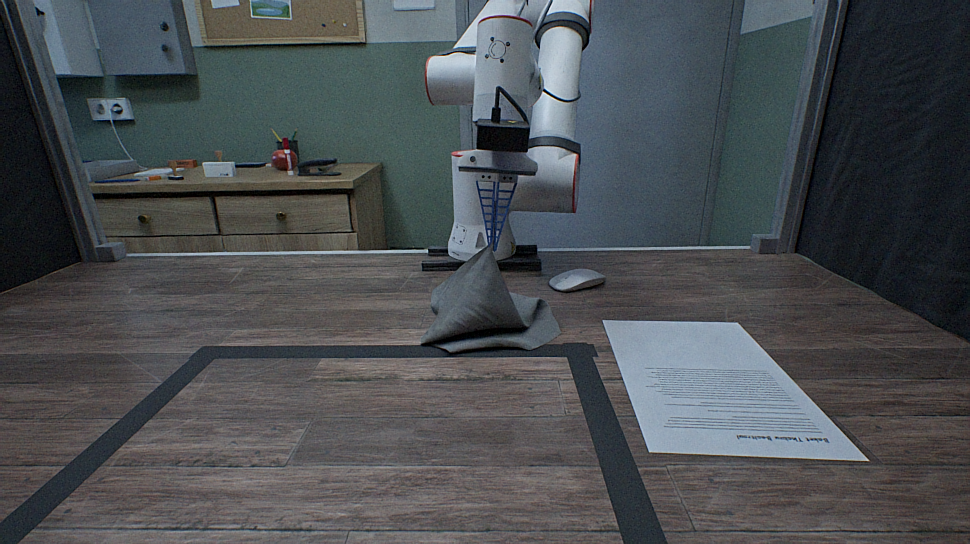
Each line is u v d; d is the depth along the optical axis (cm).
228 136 188.1
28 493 43.4
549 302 81.7
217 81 181.1
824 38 89.4
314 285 91.6
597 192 195.1
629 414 52.5
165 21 167.2
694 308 78.3
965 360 61.6
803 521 38.9
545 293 85.5
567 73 94.1
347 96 182.9
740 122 175.8
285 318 77.7
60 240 103.7
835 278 89.7
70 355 67.5
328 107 184.3
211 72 180.0
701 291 85.0
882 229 81.3
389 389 58.0
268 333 72.8
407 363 63.6
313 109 184.6
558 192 87.7
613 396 55.7
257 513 40.8
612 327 72.3
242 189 150.4
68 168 101.1
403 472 44.9
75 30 168.2
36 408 55.7
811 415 51.7
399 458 46.7
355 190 155.9
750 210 170.2
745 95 172.1
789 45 146.8
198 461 46.9
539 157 89.1
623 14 172.6
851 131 87.6
